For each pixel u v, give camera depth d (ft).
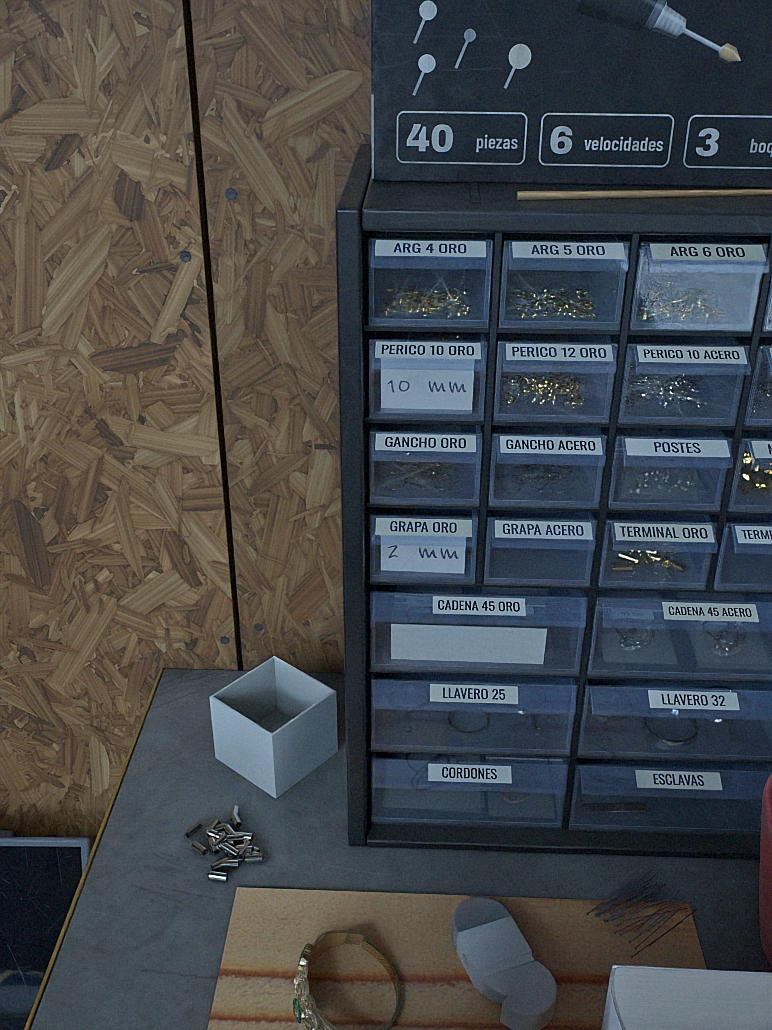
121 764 2.694
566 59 1.479
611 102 1.502
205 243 2.046
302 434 2.211
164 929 1.857
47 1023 1.696
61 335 2.126
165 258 2.038
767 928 1.754
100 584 2.422
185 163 1.948
